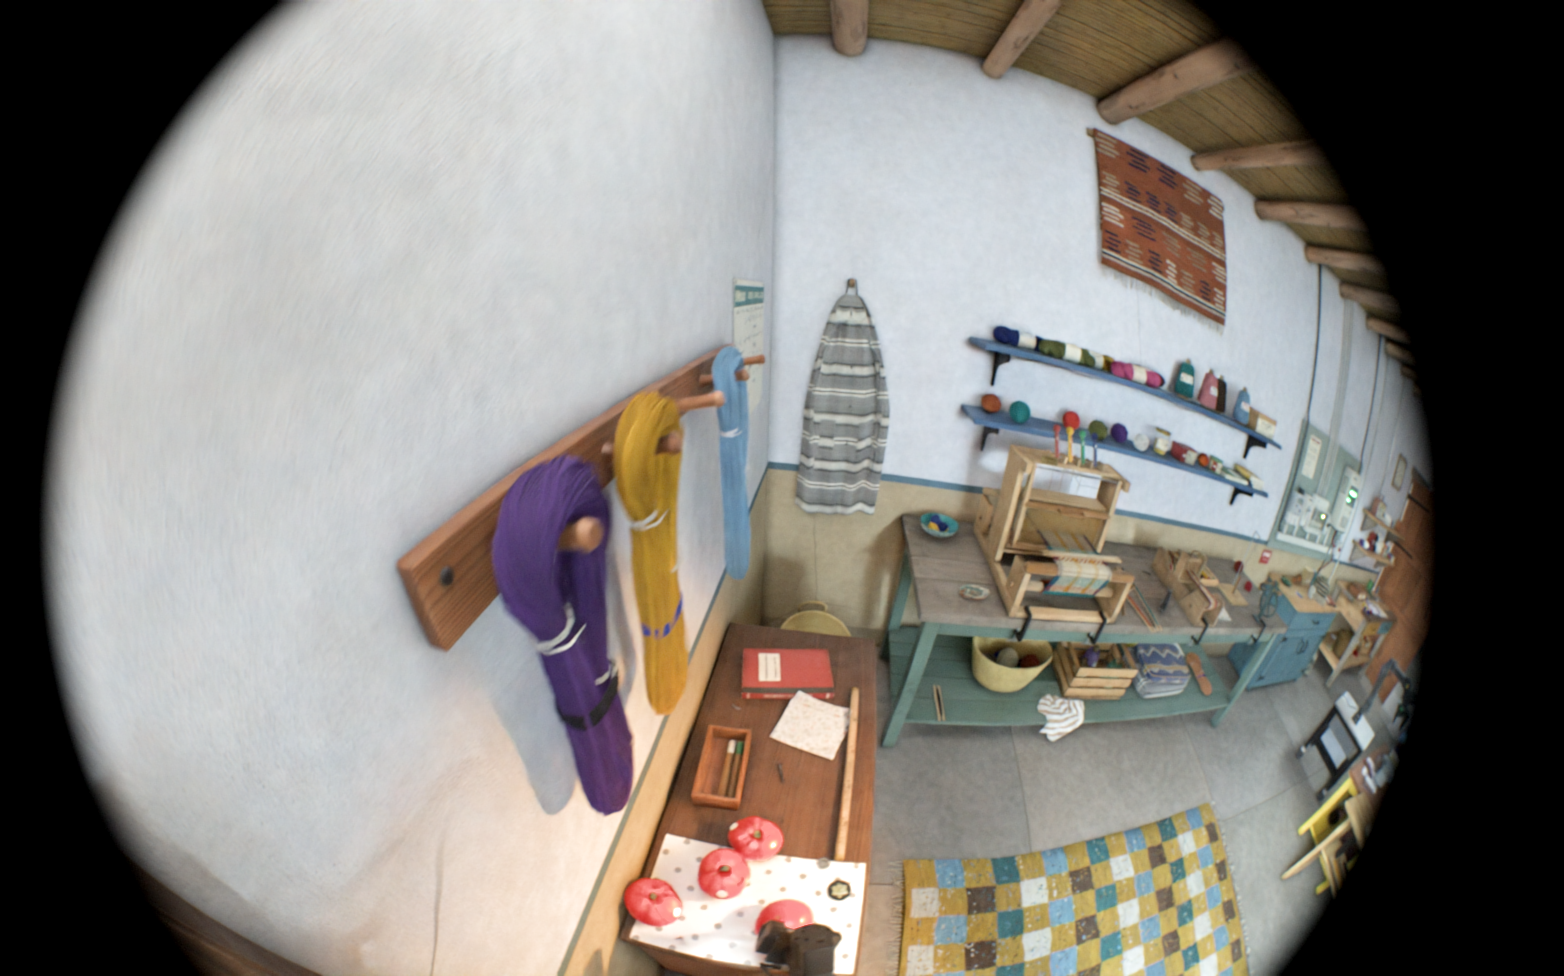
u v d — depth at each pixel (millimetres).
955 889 1175
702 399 615
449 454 282
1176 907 699
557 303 378
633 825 711
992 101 1019
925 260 1465
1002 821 1397
